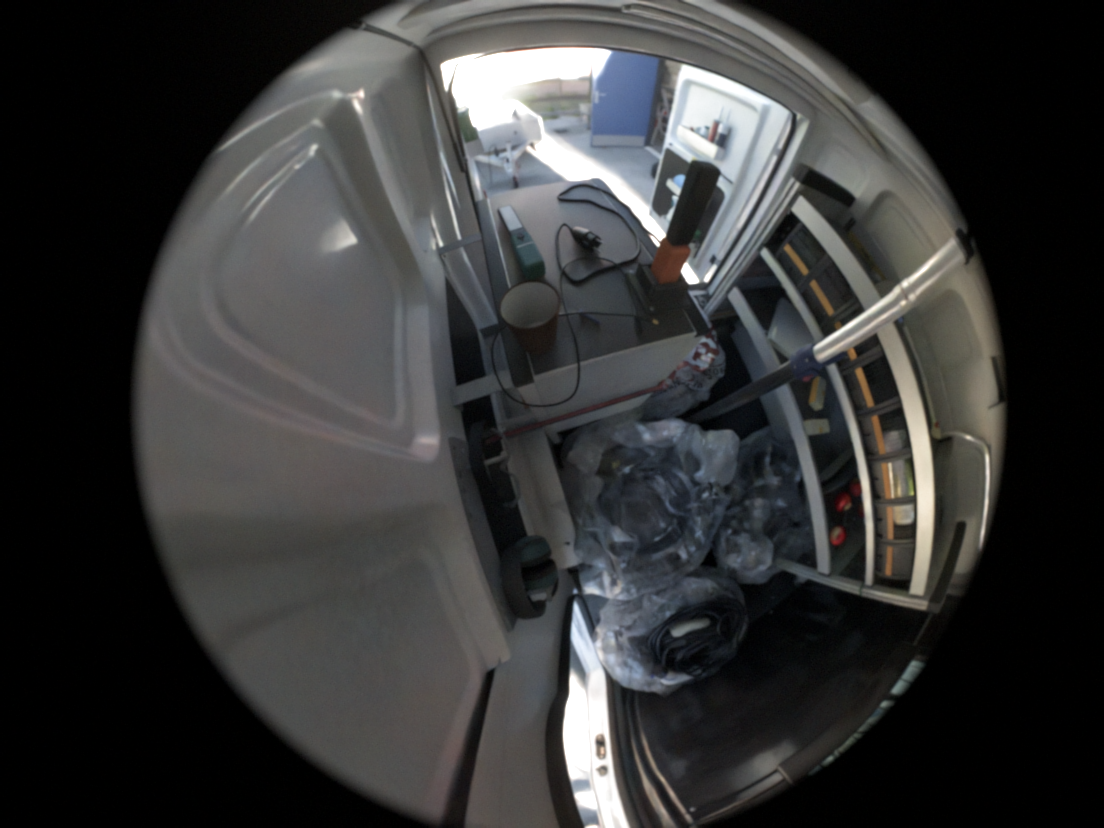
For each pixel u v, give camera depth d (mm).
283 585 54
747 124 482
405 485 197
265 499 53
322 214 129
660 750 298
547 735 178
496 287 419
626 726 502
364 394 217
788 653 494
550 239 450
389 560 166
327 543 100
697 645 696
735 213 898
